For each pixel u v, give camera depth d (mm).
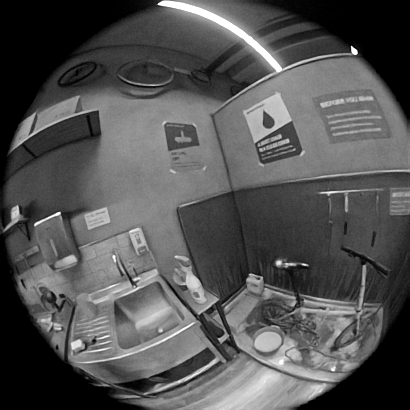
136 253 828
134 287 724
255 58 1125
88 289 525
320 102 502
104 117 611
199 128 1223
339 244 700
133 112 772
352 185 545
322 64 260
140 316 673
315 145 695
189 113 1140
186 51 965
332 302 718
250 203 1328
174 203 1052
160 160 971
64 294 351
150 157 915
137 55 575
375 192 390
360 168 466
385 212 331
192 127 1166
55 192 415
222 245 1354
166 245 992
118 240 749
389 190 276
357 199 533
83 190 584
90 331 248
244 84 2005
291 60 1053
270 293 1311
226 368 513
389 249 281
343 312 357
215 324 688
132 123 785
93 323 318
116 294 629
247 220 1424
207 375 448
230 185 1486
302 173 854
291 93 633
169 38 566
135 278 754
